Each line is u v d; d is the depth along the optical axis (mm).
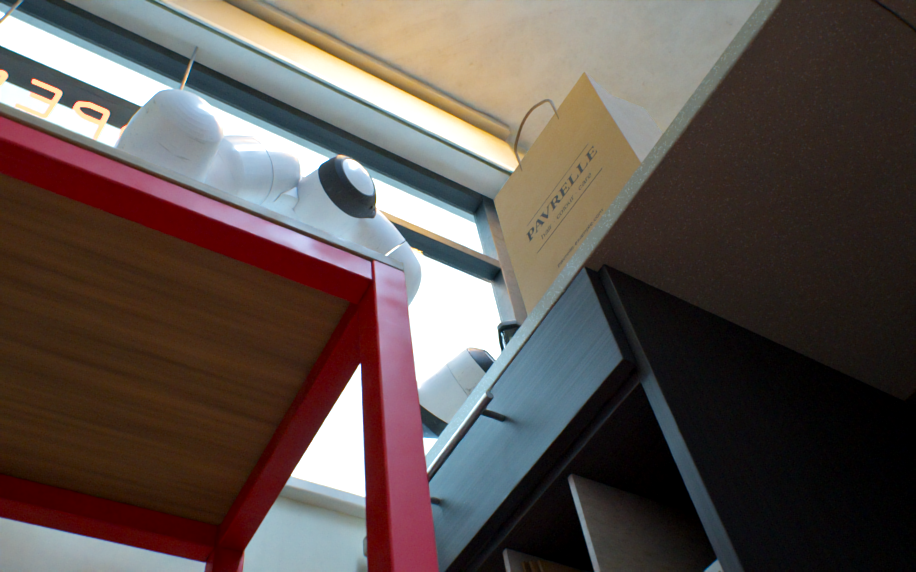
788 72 797
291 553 1101
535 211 1064
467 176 2621
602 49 2752
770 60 787
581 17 2680
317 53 2508
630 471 843
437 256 2273
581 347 843
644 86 2847
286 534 1120
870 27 781
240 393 844
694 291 939
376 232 1388
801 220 901
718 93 801
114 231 721
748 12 2741
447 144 2562
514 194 1142
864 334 1012
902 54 801
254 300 781
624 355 780
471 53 2704
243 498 897
